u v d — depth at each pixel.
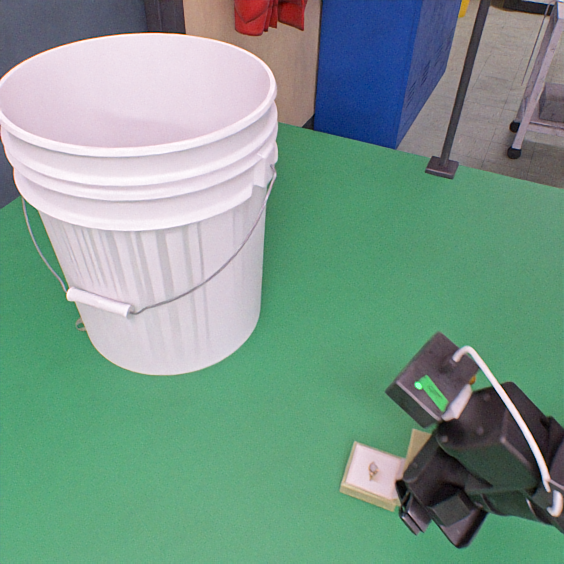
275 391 0.729
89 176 0.514
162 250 0.583
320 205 1.046
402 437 0.683
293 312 0.837
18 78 0.616
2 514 0.600
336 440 0.678
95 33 1.462
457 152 2.917
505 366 0.771
